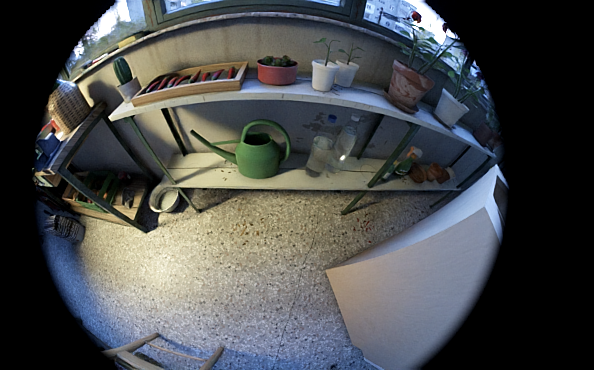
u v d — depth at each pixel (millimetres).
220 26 344
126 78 329
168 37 340
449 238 176
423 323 196
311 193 1128
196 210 988
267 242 935
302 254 896
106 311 532
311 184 739
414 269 262
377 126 631
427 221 419
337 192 1134
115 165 913
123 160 873
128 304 616
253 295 760
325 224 1001
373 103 370
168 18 301
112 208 618
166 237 913
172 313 650
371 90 430
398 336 270
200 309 690
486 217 100
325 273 829
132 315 580
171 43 362
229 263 856
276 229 982
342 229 980
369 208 1064
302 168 790
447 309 143
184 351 522
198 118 663
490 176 168
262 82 395
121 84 336
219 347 562
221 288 772
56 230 505
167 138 750
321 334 625
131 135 698
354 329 549
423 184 759
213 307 706
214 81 340
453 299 136
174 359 475
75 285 540
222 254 884
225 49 417
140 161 895
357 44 373
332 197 1113
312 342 600
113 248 809
